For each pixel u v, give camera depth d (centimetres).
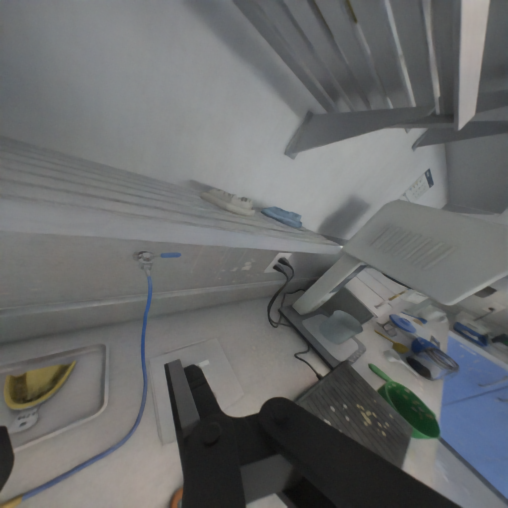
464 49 13.0
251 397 37.5
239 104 24.6
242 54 21.3
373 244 46.0
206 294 51.4
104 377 30.9
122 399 30.1
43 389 27.0
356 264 53.8
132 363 35.4
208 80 21.5
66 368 30.5
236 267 52.1
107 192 12.5
